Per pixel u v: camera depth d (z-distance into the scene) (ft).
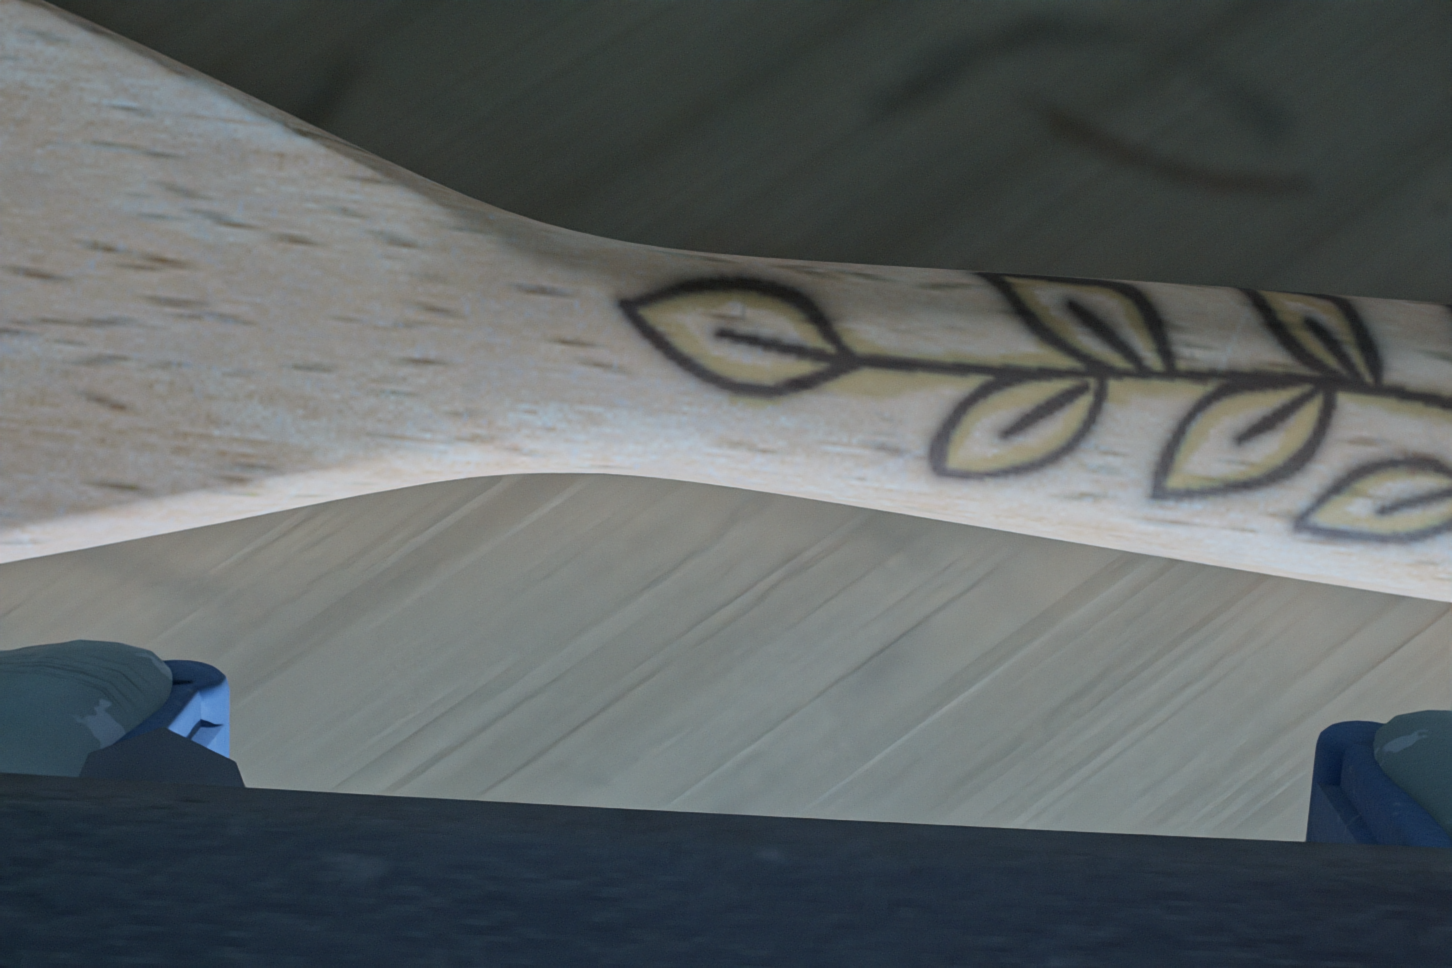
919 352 0.777
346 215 0.767
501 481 0.790
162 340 0.754
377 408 0.758
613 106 0.816
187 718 0.452
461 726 0.775
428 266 0.767
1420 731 0.451
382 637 0.776
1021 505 0.779
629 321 0.770
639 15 0.822
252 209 0.764
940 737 0.796
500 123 0.809
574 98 0.814
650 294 0.773
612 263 0.775
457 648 0.779
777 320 0.775
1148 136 0.841
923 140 0.829
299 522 0.778
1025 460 0.776
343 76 0.805
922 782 0.792
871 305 0.779
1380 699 0.819
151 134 0.764
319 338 0.759
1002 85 0.836
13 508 0.740
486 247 0.771
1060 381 0.780
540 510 0.790
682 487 0.798
